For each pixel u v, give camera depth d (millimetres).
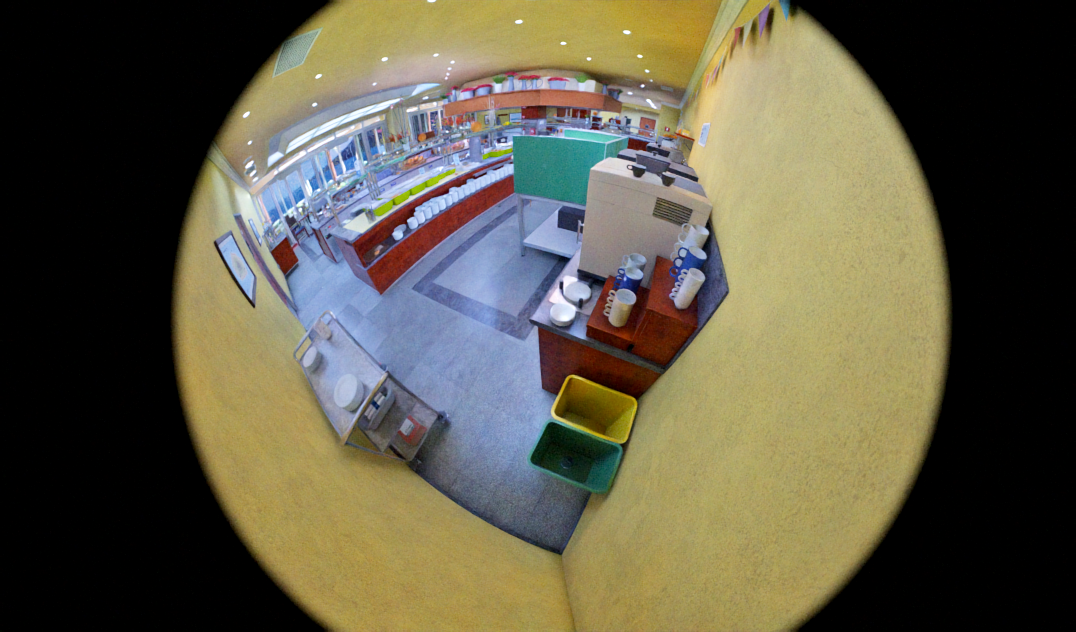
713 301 644
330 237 2468
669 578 195
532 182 2030
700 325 703
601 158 1623
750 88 355
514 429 1566
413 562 297
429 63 1492
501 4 487
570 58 2204
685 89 2760
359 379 823
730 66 484
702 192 853
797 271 258
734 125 595
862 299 100
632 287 911
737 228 572
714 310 627
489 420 1593
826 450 101
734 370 413
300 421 459
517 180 2059
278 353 633
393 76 1432
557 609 320
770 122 298
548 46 1627
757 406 285
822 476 86
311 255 3126
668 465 518
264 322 613
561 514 1179
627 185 827
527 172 1963
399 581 181
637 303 1071
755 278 420
